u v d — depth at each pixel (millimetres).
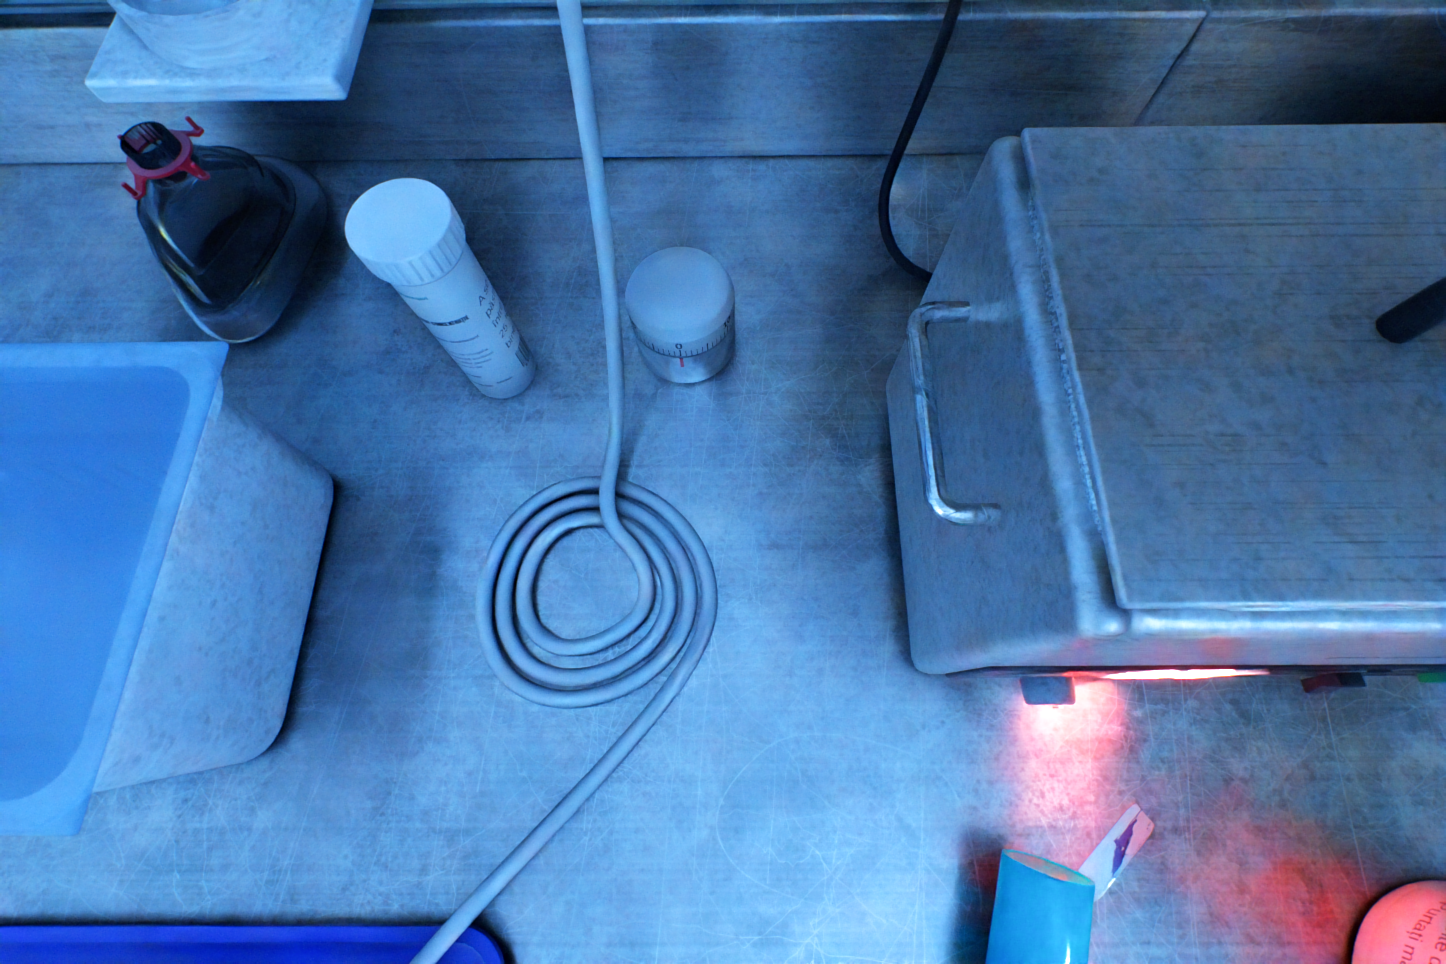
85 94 415
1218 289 187
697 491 377
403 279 281
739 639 348
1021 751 327
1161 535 162
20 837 318
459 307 313
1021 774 324
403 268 276
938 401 278
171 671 261
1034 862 286
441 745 331
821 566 361
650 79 406
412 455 387
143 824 320
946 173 458
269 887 310
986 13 370
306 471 348
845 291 424
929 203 449
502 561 364
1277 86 412
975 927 302
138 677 237
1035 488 188
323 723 335
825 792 322
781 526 369
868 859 312
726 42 384
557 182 458
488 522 372
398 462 385
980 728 331
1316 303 185
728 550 365
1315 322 183
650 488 378
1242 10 369
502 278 430
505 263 435
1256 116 433
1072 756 326
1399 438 171
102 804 323
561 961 299
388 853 314
